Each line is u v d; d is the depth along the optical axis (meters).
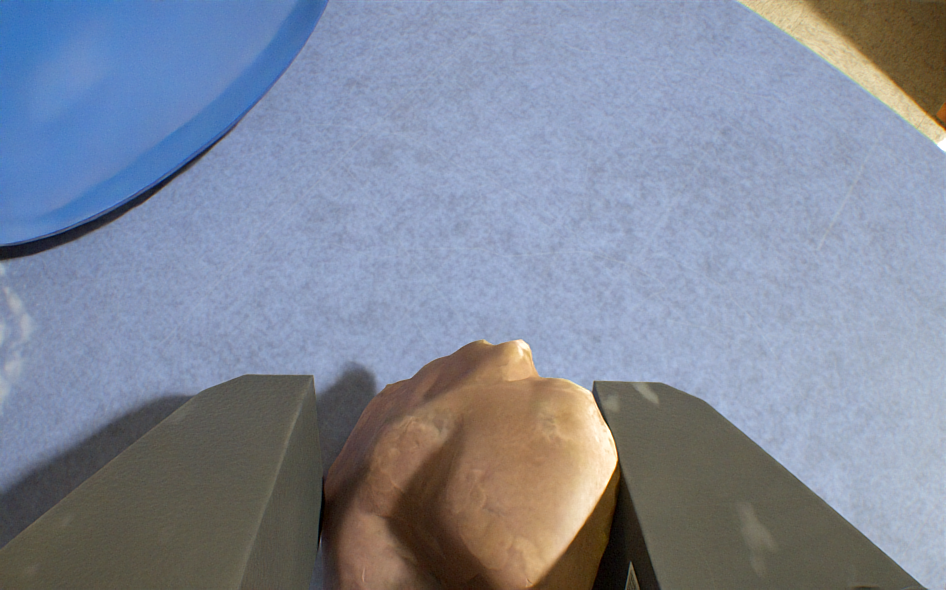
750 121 0.140
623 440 0.084
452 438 0.087
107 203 0.133
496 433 0.083
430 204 0.139
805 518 0.070
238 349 0.133
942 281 0.125
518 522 0.076
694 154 0.138
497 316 0.131
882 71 1.172
